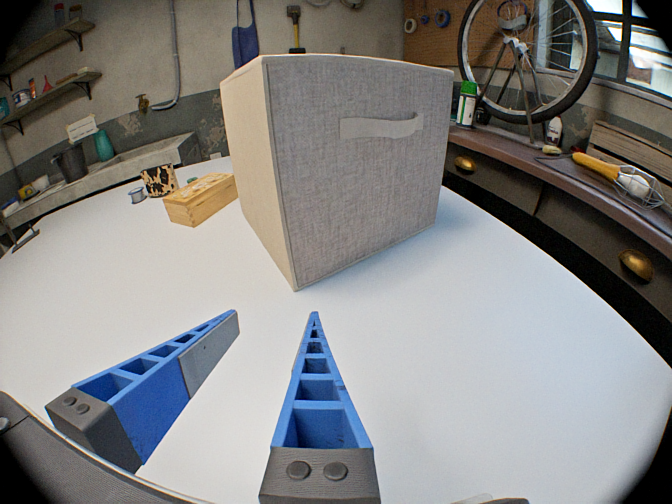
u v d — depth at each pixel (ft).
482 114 3.327
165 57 3.248
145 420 0.165
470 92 2.371
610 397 0.435
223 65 3.833
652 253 0.775
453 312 0.885
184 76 3.637
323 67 0.620
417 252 1.209
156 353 0.249
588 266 2.459
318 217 0.899
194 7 2.887
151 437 0.165
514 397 0.567
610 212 0.992
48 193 2.211
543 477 0.336
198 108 4.119
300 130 0.693
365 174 0.922
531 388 0.574
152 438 0.165
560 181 1.323
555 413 0.479
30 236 1.643
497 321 0.822
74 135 3.086
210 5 2.988
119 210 1.914
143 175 1.891
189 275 1.114
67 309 0.860
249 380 0.692
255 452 0.505
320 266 1.031
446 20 3.225
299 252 0.930
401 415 0.589
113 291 1.002
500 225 1.402
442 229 1.378
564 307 0.815
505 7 2.185
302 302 0.971
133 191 1.981
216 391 0.650
